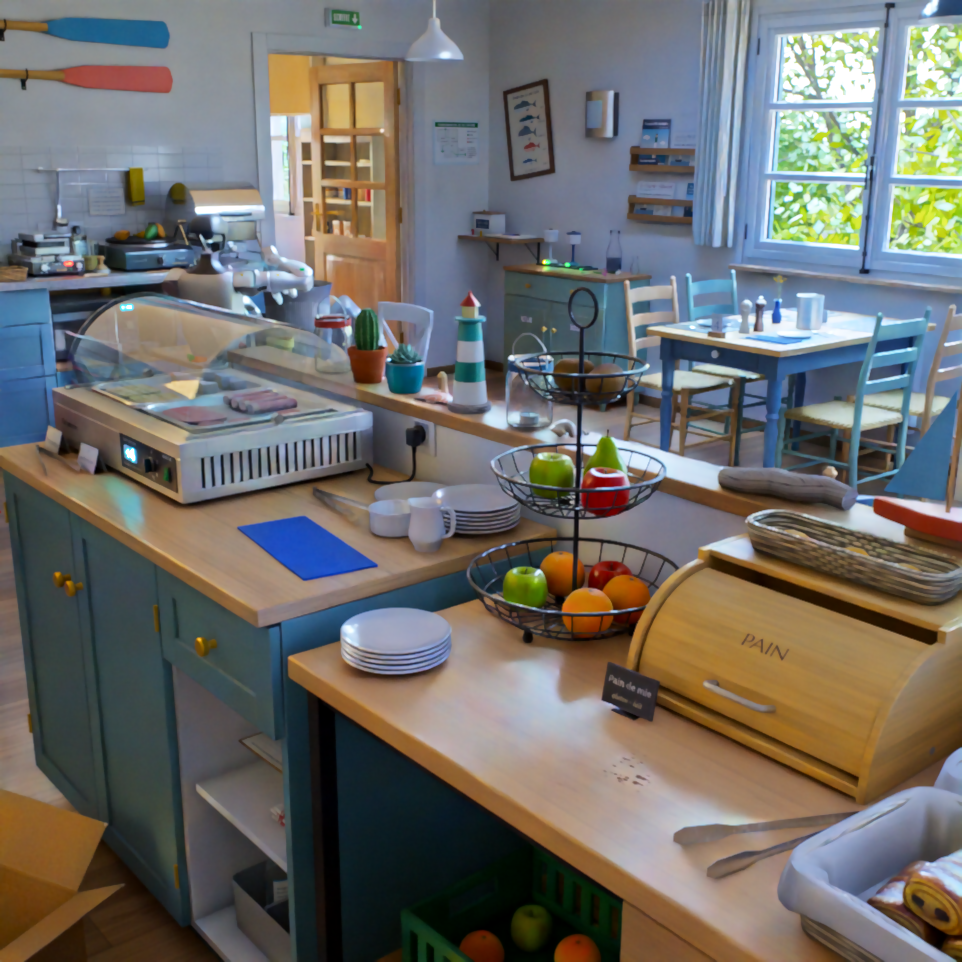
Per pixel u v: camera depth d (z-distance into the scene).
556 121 7.455
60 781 2.722
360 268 8.223
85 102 6.225
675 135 6.710
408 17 7.369
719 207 6.398
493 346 8.327
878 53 5.699
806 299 5.346
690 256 6.812
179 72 6.513
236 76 6.730
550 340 7.264
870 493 5.481
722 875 1.213
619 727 1.522
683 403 5.521
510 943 1.984
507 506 2.053
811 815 1.327
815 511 1.722
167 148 6.558
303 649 1.806
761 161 6.326
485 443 2.258
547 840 1.315
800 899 1.089
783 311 5.930
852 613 1.635
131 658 2.245
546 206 7.661
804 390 6.133
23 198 6.126
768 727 1.451
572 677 1.663
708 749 1.469
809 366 5.111
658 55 6.733
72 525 2.348
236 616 1.839
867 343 5.361
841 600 1.646
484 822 2.157
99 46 6.207
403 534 2.054
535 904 2.086
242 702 1.878
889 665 1.384
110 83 6.230
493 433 2.221
